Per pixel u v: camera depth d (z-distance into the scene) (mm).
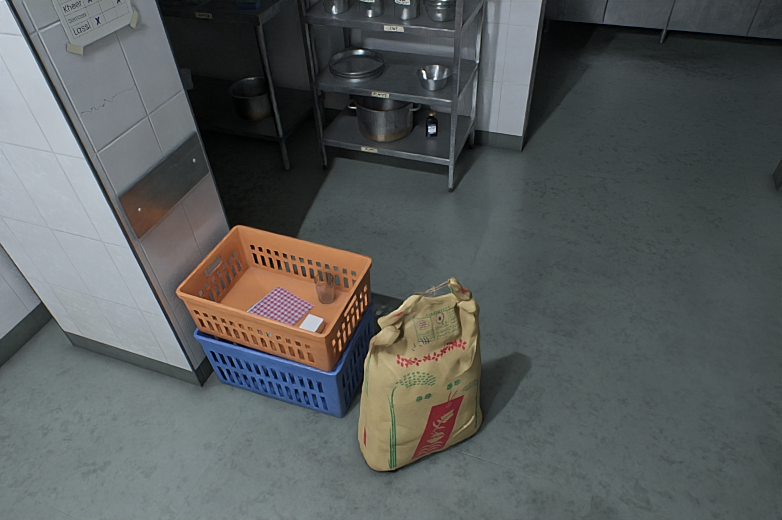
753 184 2786
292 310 1875
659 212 2651
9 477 1786
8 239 1757
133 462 1807
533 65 2740
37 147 1362
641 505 1643
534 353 2067
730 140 3095
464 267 2423
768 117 3263
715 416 1848
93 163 1342
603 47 4095
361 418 1709
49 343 2195
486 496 1681
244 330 1706
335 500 1690
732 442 1778
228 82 3397
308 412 1919
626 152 3046
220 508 1685
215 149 3238
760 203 2672
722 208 2655
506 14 2623
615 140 3141
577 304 2239
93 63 1281
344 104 3296
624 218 2628
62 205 1504
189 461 1802
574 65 3887
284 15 3038
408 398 1505
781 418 1833
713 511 1623
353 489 1713
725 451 1757
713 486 1677
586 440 1803
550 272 2380
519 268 2405
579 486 1692
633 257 2429
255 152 3196
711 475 1702
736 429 1811
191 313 1764
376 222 2678
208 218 1832
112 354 2103
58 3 1165
